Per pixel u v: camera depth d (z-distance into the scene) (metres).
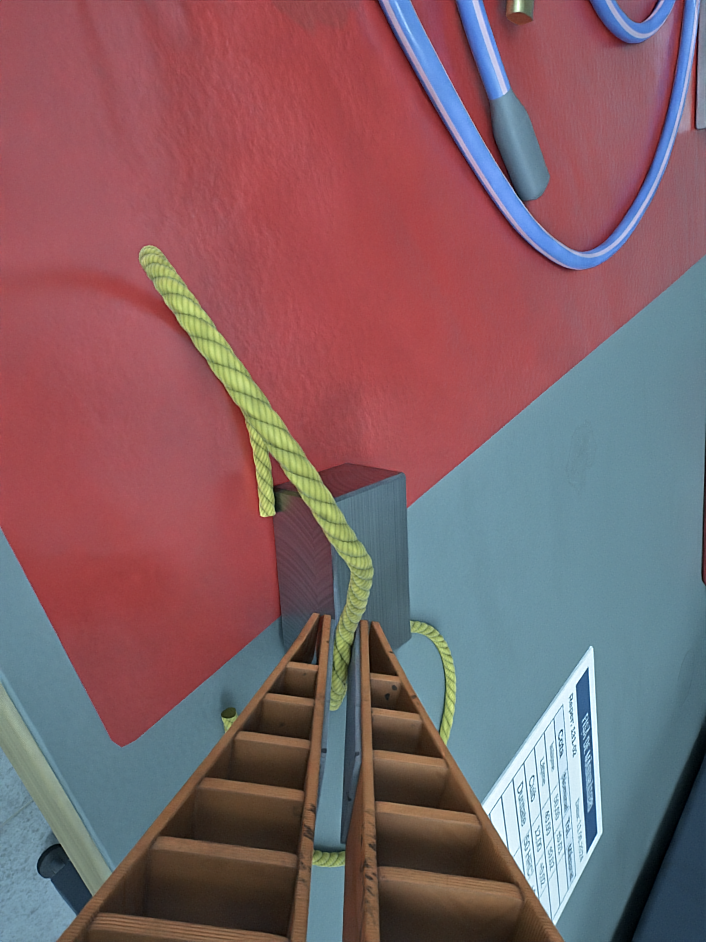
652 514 0.416
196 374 0.147
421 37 0.178
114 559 0.138
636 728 0.453
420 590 0.230
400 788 0.103
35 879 1.059
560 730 0.343
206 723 0.165
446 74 0.188
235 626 0.166
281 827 0.093
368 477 0.171
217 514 0.157
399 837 0.093
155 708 0.151
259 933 0.072
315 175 0.166
